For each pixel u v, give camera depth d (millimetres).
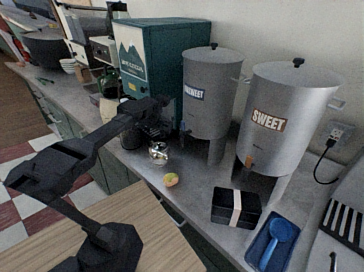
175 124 1164
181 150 1111
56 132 2498
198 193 869
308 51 832
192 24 938
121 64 984
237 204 692
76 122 1470
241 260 658
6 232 1661
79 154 408
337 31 759
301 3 794
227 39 1052
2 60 5031
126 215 774
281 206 836
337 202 825
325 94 554
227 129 942
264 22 900
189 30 939
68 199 1874
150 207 806
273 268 643
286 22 845
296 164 730
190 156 1071
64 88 1760
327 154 944
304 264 655
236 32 1004
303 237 722
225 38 1057
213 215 727
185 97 864
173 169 984
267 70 611
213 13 1049
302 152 697
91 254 585
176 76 998
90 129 1251
